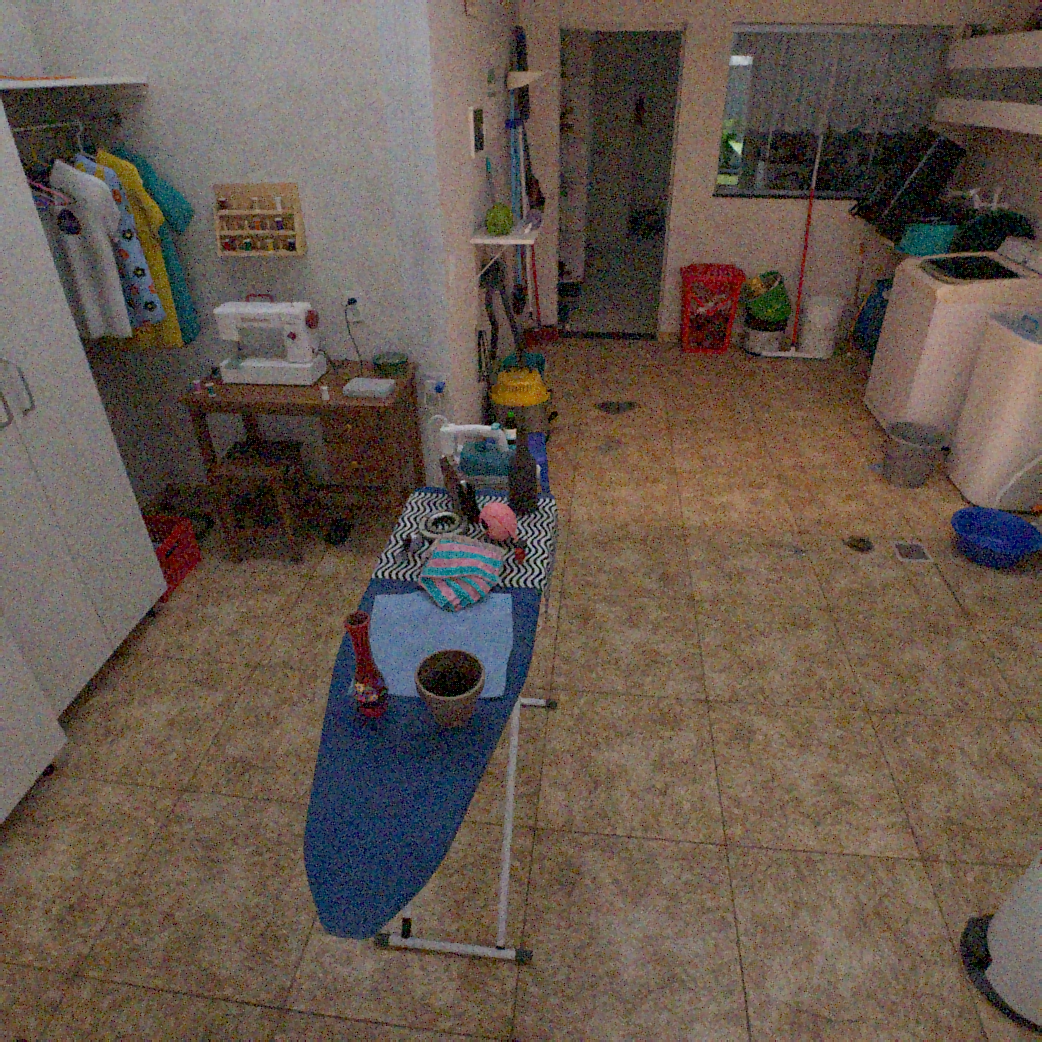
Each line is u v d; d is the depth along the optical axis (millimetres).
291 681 2430
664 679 2422
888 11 4155
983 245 3963
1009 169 4007
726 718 2271
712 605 2753
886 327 4029
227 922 1724
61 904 1756
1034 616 2665
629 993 1582
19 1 2378
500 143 3951
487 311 3564
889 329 3984
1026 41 3386
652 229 9224
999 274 3659
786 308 4931
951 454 3523
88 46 2461
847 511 3324
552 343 5410
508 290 3913
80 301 2427
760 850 1878
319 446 3273
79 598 2233
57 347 2082
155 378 3175
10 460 1932
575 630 2640
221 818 1975
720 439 3984
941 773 2072
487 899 1776
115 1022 1527
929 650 2519
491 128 3606
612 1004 1563
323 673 2462
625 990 1588
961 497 3422
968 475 3343
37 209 2051
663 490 3508
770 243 4967
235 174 2654
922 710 2282
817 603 2754
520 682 1237
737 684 2397
